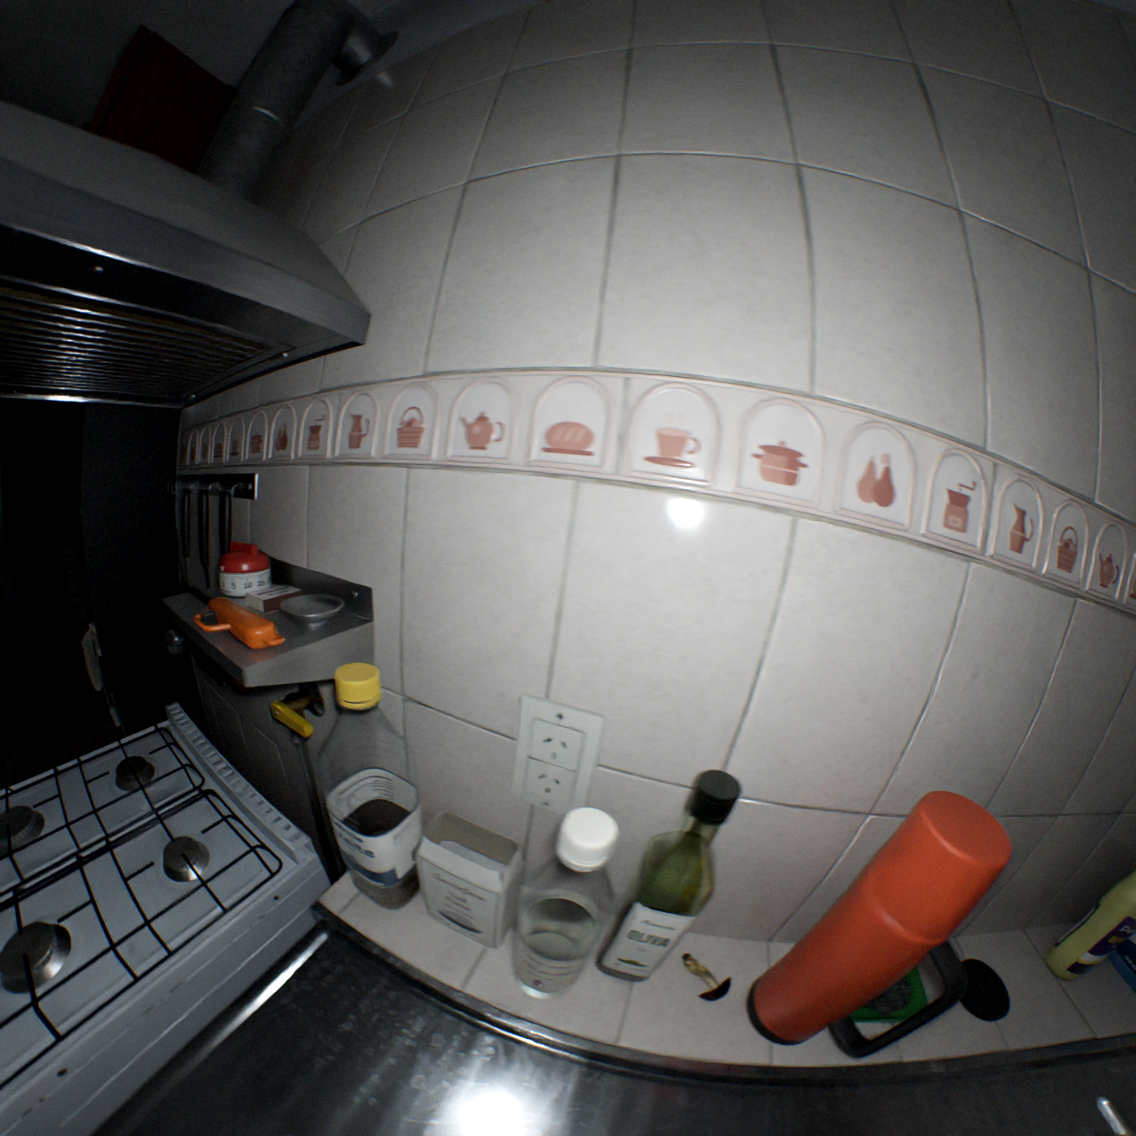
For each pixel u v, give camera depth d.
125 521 0.420
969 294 0.120
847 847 0.223
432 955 0.243
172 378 0.308
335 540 0.346
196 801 0.346
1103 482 0.092
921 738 0.192
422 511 0.302
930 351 0.149
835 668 0.214
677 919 0.201
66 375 0.177
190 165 0.242
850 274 0.158
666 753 0.266
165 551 0.517
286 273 0.191
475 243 0.244
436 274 0.261
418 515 0.304
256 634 0.235
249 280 0.167
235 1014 0.122
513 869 0.252
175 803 0.337
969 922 0.163
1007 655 0.156
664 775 0.270
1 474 1.014
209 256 0.129
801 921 0.244
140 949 0.129
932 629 0.183
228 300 0.172
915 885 0.114
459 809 0.354
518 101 0.193
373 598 0.339
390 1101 0.103
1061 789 0.123
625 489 0.245
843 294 0.165
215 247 0.129
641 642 0.259
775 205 0.162
